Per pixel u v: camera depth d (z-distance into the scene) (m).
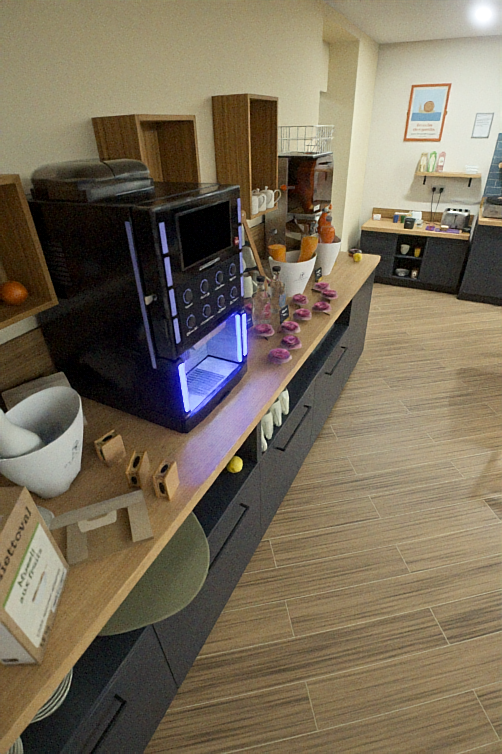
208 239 1.031
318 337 1.737
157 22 1.417
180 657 1.229
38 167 1.161
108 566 0.841
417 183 4.560
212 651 1.483
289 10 2.243
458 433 2.495
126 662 0.927
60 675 0.683
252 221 2.466
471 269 4.120
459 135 4.136
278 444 1.642
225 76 1.862
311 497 2.102
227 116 1.817
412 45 3.927
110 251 0.940
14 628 0.610
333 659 1.448
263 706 1.330
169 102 1.578
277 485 1.785
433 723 1.269
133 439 1.190
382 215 4.908
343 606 1.614
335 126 3.939
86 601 0.777
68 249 1.008
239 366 1.413
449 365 3.194
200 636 1.349
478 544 1.830
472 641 1.478
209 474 1.063
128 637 0.955
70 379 1.344
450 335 3.641
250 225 2.455
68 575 0.825
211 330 1.170
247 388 1.405
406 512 2.000
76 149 1.260
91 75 1.238
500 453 2.332
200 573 1.098
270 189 2.238
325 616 1.582
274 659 1.454
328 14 2.739
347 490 2.135
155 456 1.126
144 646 0.990
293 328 1.739
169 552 1.148
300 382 1.899
